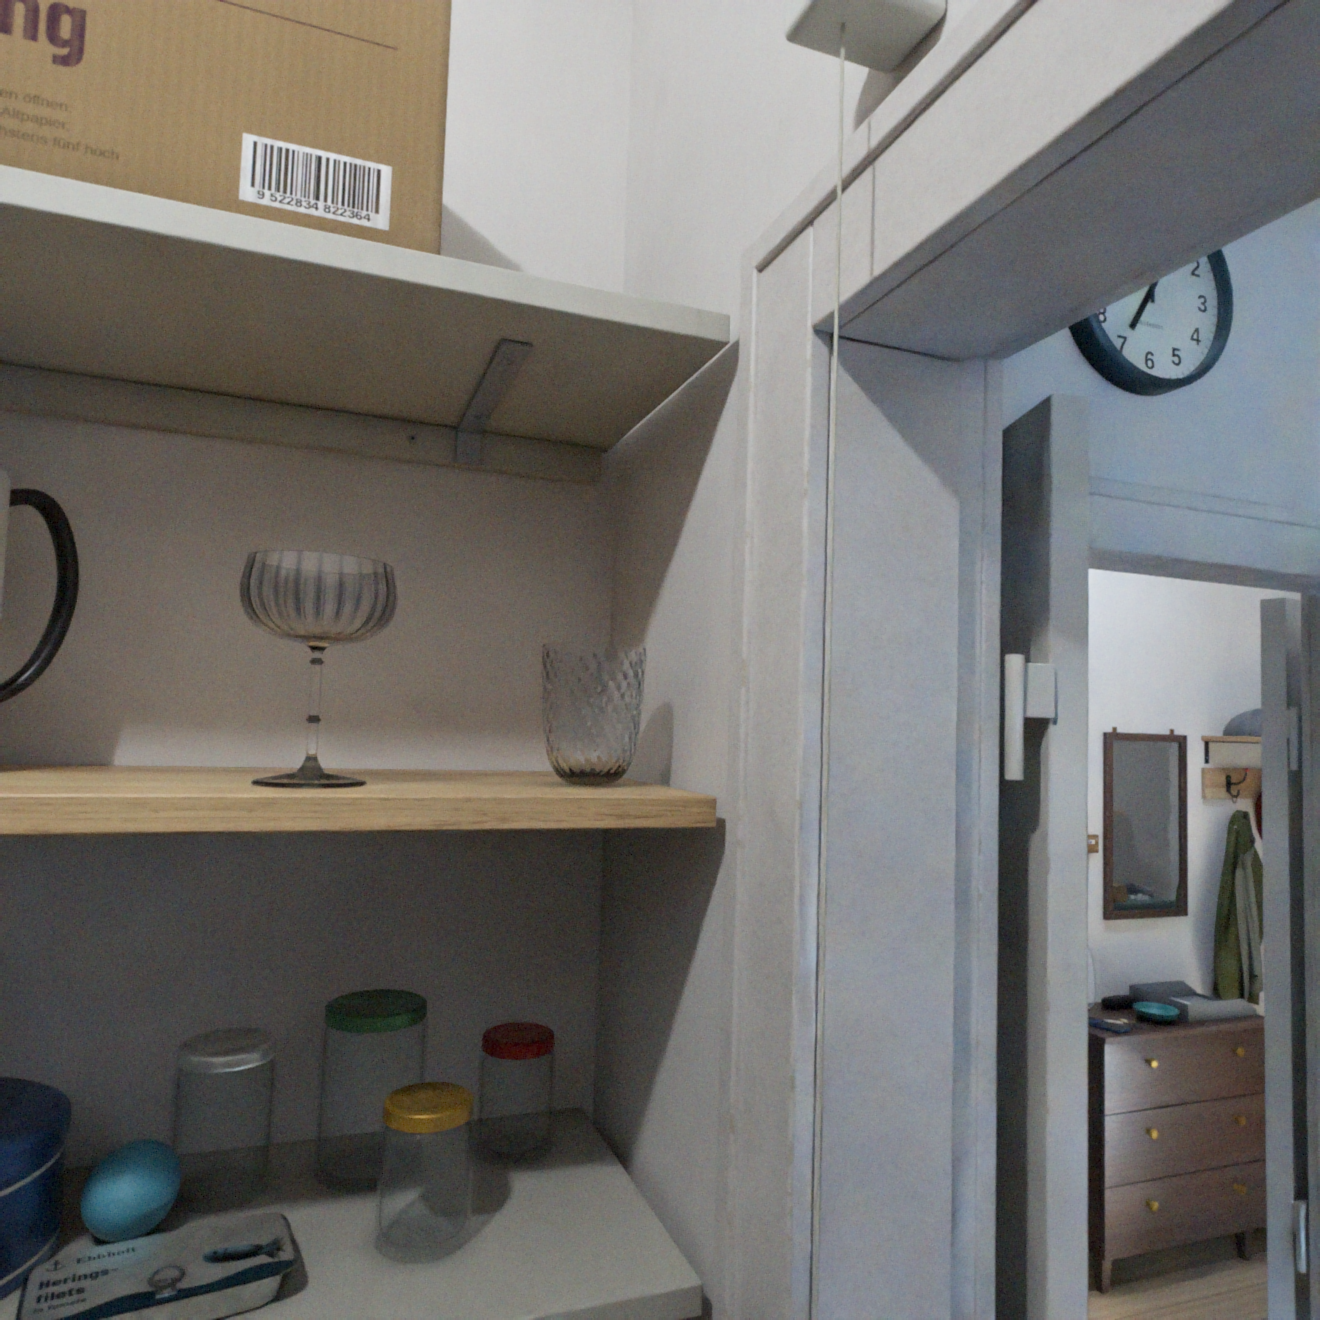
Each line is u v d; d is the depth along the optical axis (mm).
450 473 886
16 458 763
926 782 560
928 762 561
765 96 658
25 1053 745
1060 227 428
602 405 798
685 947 712
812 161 587
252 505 824
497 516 900
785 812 542
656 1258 647
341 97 595
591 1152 803
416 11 615
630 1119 806
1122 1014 3389
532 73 934
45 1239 618
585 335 655
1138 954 3652
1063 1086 593
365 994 795
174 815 524
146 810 519
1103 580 3681
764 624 580
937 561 570
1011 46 393
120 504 787
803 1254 516
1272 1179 1482
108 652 779
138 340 691
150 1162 650
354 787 616
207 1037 736
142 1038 774
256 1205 701
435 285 590
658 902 771
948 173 429
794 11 471
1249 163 377
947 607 571
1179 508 1196
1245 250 1285
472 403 790
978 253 453
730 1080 580
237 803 536
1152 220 420
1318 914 1434
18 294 621
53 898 757
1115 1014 3386
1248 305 1282
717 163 735
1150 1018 3294
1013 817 654
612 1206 715
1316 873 1440
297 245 562
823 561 542
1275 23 304
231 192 569
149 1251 600
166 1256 595
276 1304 584
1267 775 1522
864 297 503
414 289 594
